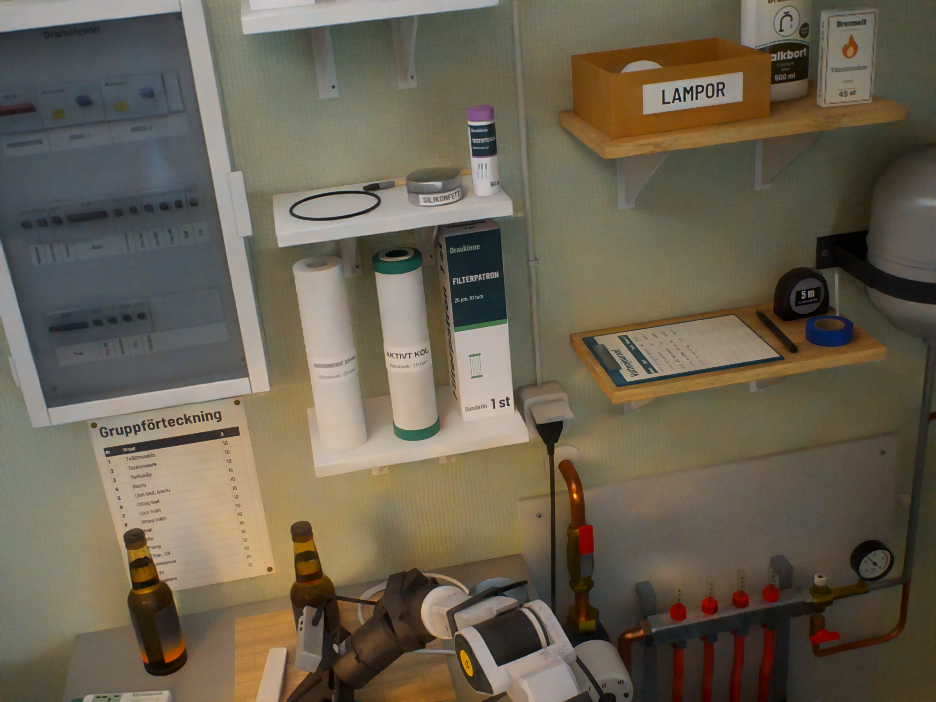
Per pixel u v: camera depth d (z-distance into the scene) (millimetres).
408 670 1467
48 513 1520
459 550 1677
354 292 1476
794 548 1786
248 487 1560
